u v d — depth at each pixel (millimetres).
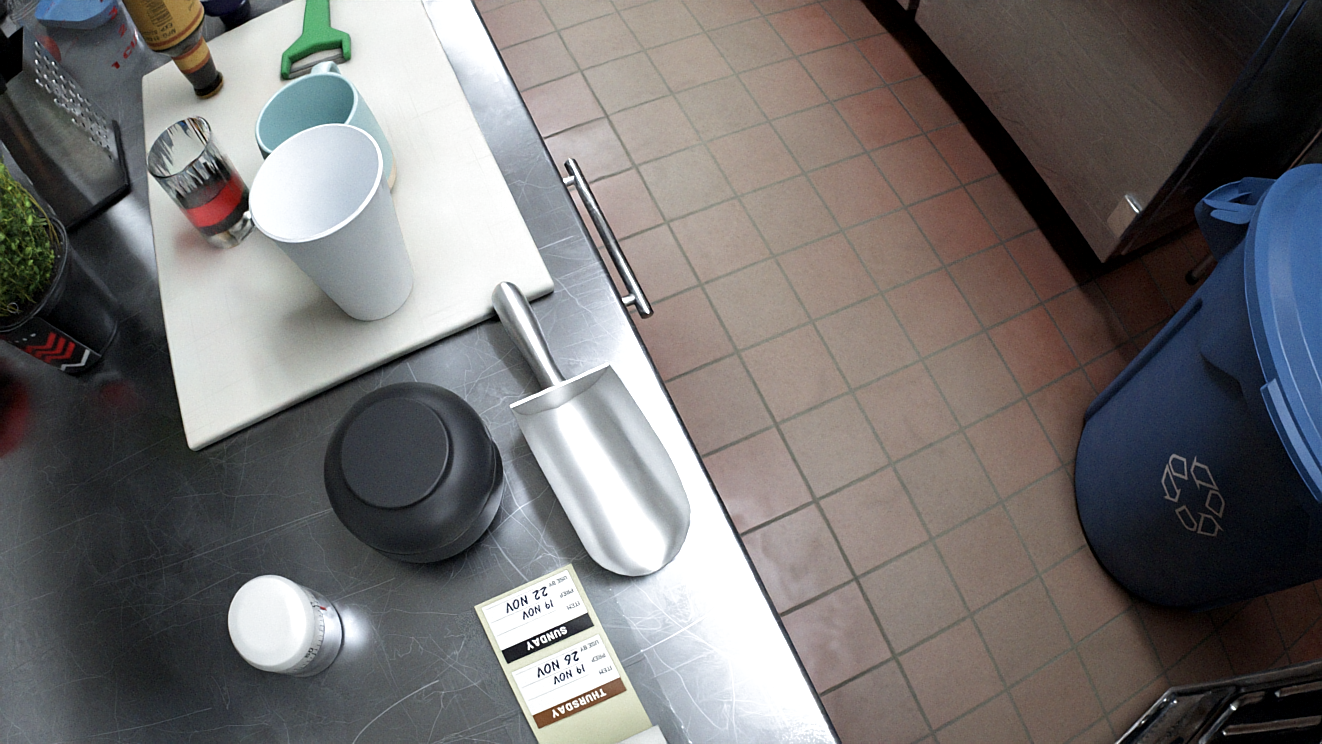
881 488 1481
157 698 500
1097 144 1342
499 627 521
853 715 1329
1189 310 1094
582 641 517
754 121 1792
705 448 1514
